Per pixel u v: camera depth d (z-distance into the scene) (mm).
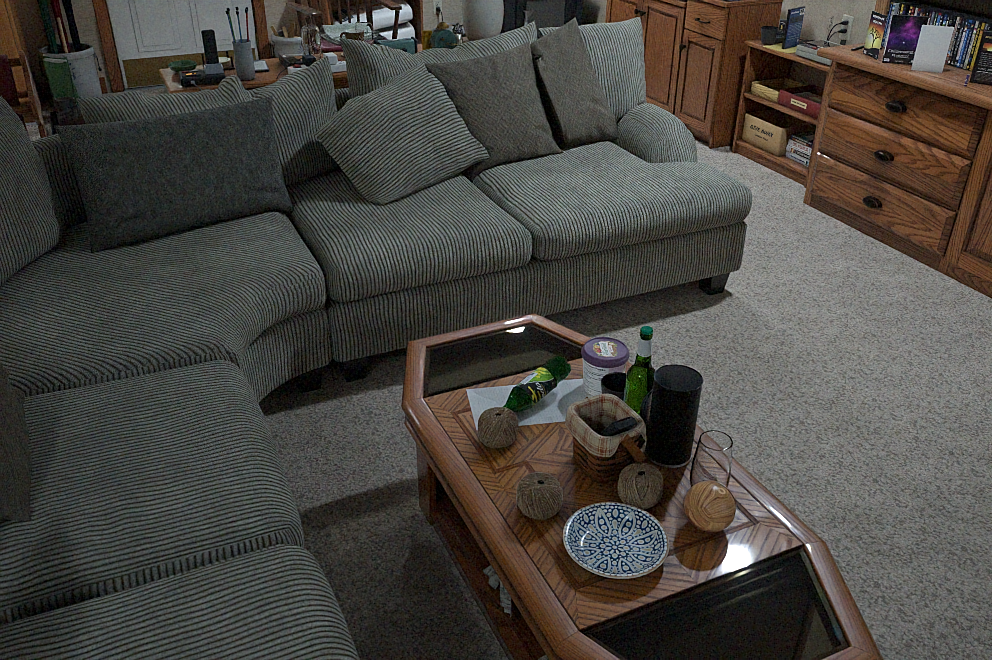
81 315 2289
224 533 1626
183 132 2638
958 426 2681
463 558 2103
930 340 3118
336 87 3519
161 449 1812
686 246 3160
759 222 4006
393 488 2420
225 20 5853
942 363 2988
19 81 4991
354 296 2640
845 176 3906
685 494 1798
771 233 3902
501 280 2879
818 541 1684
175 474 1743
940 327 3197
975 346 3085
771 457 2547
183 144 2637
